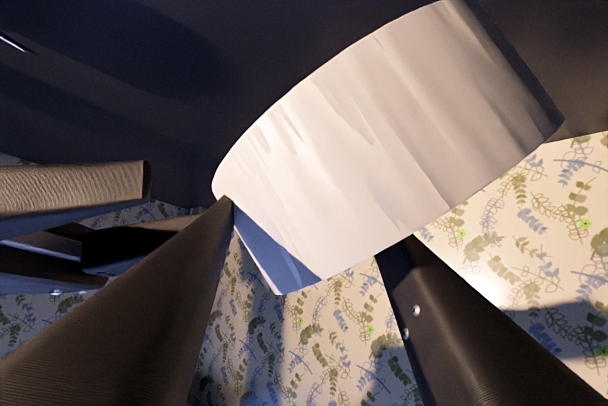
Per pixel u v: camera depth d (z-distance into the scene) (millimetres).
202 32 325
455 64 72
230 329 798
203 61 366
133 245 167
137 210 913
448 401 57
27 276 144
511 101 73
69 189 105
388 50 72
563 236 425
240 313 791
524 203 467
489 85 73
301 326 664
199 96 433
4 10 307
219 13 300
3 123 552
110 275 181
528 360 55
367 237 73
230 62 365
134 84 417
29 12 309
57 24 323
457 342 59
